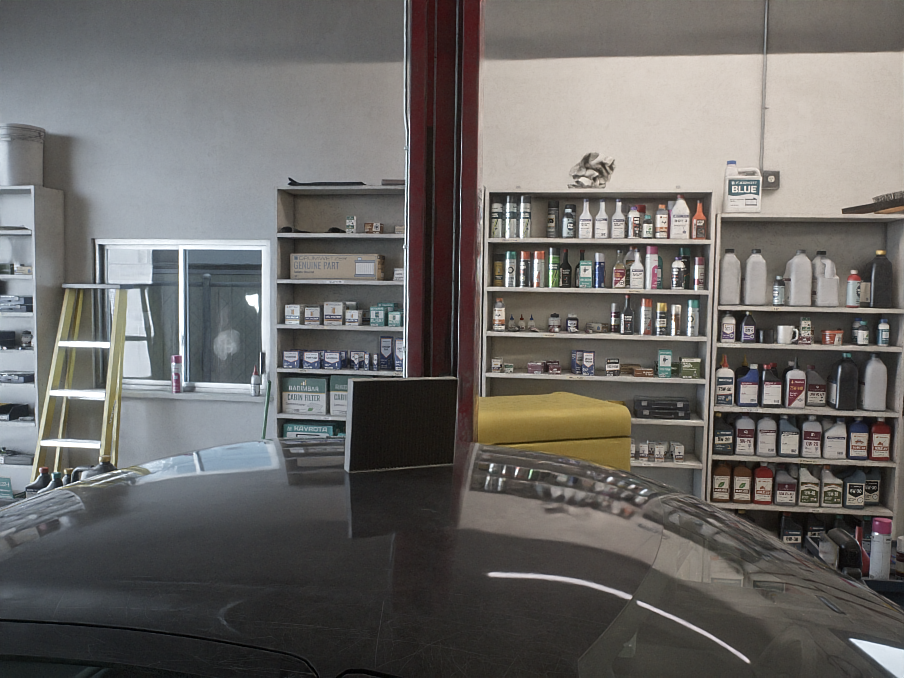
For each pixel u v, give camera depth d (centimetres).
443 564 126.7
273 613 112.0
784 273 448.8
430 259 327.0
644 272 460.0
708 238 432.8
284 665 105.9
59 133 507.7
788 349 451.2
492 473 177.8
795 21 439.9
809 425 426.7
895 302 425.0
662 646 235.7
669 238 444.1
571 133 461.5
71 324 515.1
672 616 234.4
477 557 129.8
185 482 168.4
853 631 222.4
